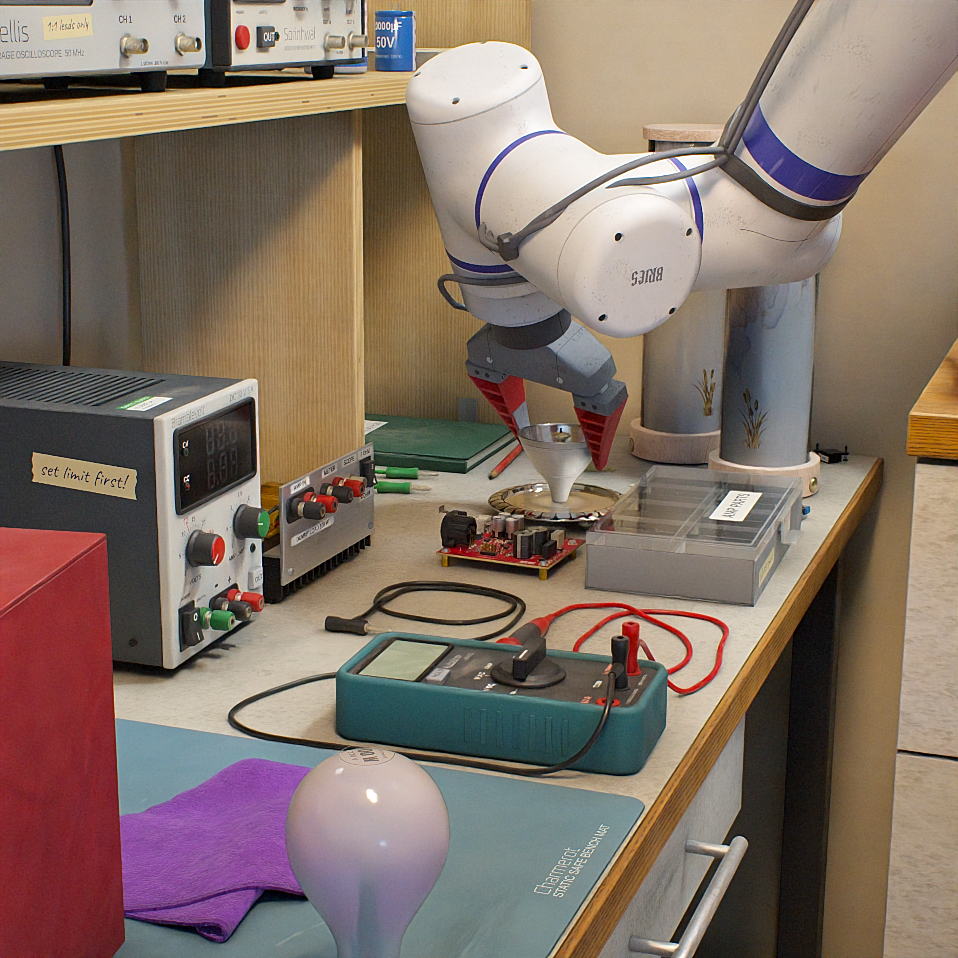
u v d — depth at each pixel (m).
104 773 0.797
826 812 1.815
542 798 0.986
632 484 1.641
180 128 1.141
